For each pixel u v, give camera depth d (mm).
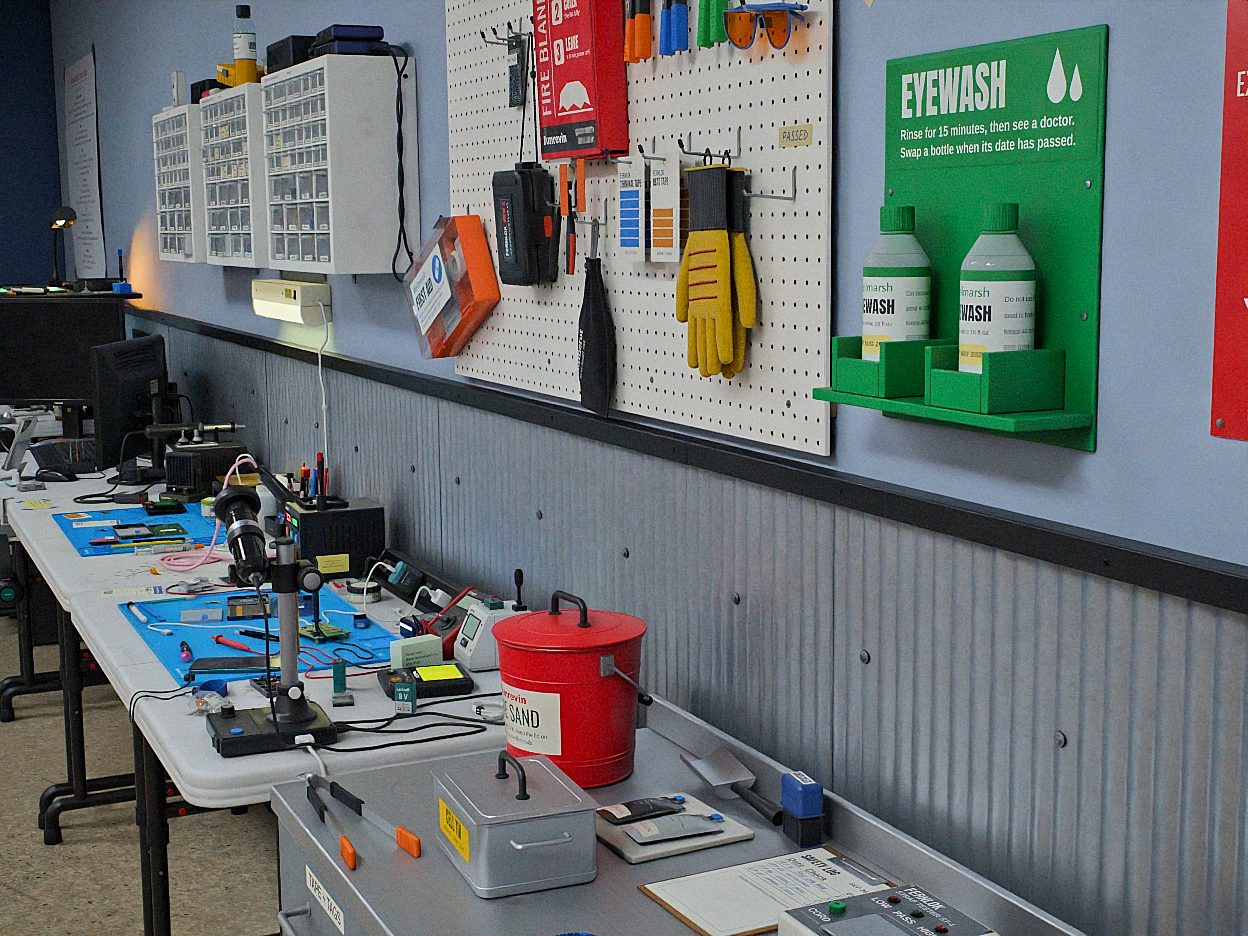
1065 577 1503
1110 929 1484
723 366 2001
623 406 2329
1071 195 1484
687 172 2079
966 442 1657
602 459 2411
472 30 2761
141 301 6008
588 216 2392
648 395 2255
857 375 1659
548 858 1658
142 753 3281
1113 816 1470
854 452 1841
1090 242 1466
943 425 1680
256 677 2524
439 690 2410
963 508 1615
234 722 2211
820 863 1716
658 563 2260
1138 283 1425
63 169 7674
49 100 7738
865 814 1739
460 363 2927
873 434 1805
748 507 2020
